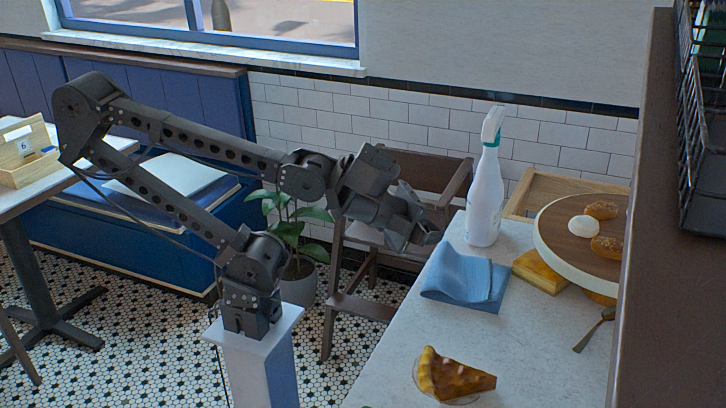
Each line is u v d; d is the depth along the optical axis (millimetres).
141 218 2177
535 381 843
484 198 1085
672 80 605
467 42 1842
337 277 1944
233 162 908
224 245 1002
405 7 1873
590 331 916
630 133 1764
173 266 2262
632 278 320
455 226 1213
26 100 2870
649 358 268
